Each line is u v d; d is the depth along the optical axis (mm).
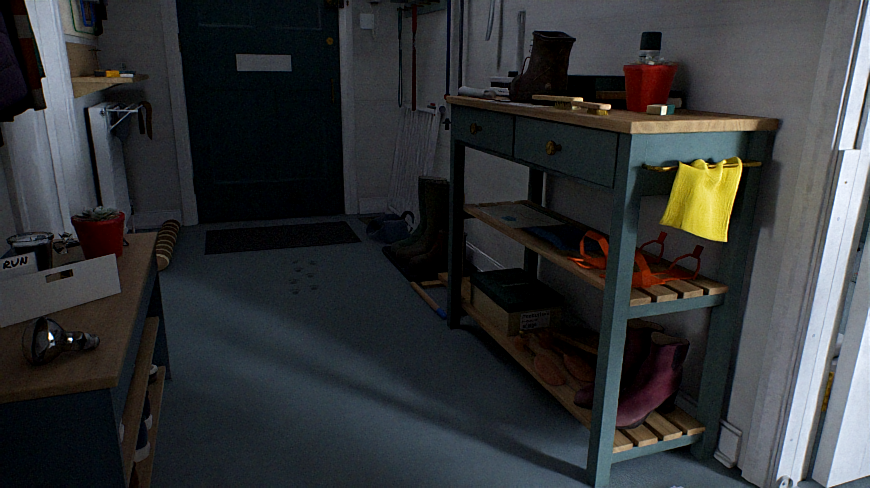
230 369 1942
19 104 1156
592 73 1928
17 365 982
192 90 3461
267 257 3065
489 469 1478
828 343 1345
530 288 2072
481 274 2205
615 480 1446
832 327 1334
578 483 1433
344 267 2931
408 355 2053
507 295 2006
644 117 1256
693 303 1372
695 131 1216
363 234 3505
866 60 1149
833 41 1160
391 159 3979
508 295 2006
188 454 1518
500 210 2084
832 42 1162
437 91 3256
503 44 2487
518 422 1675
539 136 1512
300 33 3576
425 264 2816
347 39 3657
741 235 1354
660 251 1700
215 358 2012
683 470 1485
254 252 3143
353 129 3820
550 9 2128
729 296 1395
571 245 1651
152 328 1725
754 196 1335
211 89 3496
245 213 3754
